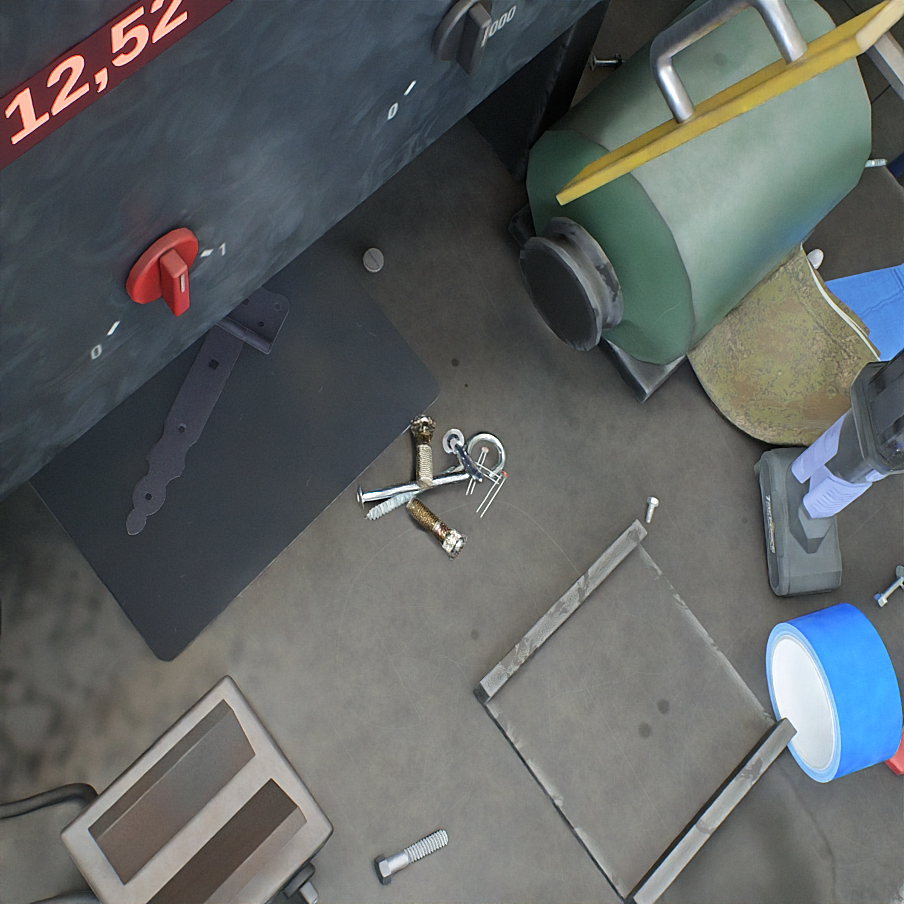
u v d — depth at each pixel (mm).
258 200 688
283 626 951
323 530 975
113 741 910
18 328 594
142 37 501
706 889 947
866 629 926
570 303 937
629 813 945
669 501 1026
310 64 622
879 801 986
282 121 643
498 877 926
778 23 645
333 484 982
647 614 989
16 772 895
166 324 714
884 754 927
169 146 577
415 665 958
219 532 958
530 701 956
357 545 976
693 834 926
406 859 909
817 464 949
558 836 941
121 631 932
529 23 803
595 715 961
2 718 903
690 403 1052
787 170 930
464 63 725
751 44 935
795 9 949
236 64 570
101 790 901
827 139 945
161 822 810
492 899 922
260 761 848
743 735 975
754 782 944
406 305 1036
